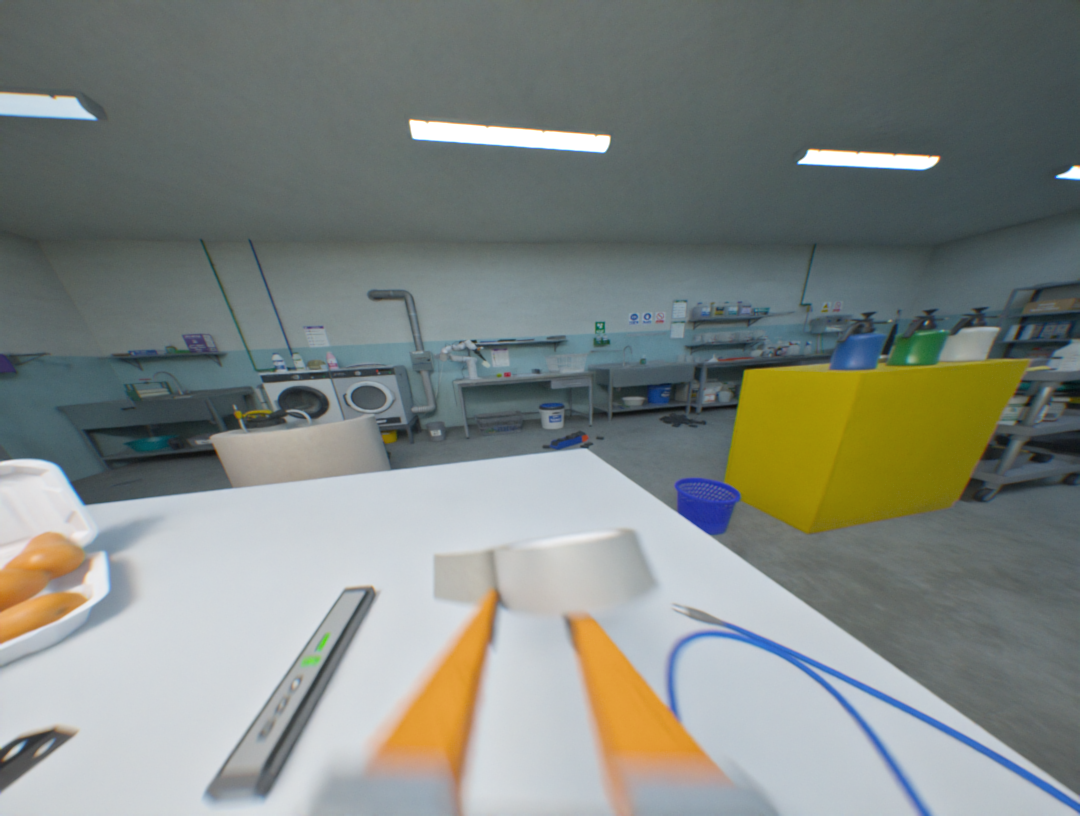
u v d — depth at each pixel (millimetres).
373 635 332
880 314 4514
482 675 105
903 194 2691
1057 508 1364
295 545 512
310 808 54
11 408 2296
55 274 2676
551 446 2665
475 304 3418
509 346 3651
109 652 330
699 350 4153
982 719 638
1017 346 3766
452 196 2293
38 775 229
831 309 4323
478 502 629
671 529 495
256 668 302
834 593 977
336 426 1512
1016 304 3727
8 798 217
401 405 2968
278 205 2275
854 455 1157
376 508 629
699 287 3842
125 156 1689
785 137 1853
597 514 555
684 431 2995
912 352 1144
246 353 3166
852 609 916
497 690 269
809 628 310
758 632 309
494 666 291
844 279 4194
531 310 3554
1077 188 2774
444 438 3216
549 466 811
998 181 2557
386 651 312
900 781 197
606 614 341
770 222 3139
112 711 271
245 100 1388
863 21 1201
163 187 1982
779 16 1165
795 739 224
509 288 3427
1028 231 3577
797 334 4361
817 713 239
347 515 606
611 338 3857
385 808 53
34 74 1217
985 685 699
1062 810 184
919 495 1326
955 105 1674
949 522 1309
